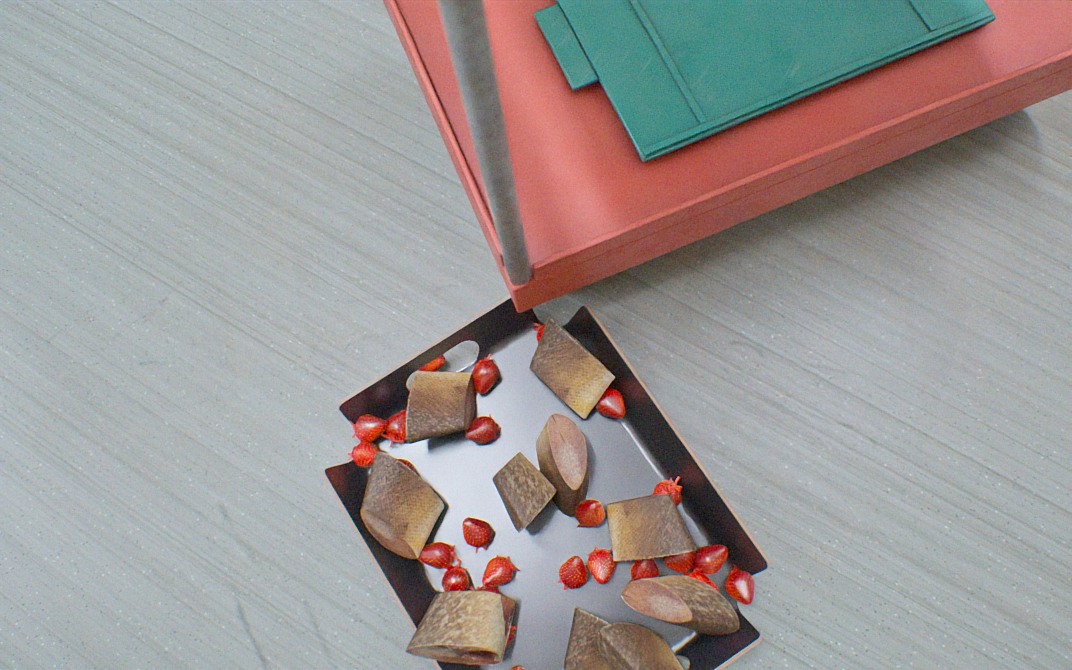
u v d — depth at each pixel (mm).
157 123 1094
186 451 977
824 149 791
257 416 985
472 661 858
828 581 912
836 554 920
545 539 931
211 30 1128
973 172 1031
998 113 896
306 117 1086
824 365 975
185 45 1124
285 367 999
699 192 822
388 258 1030
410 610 876
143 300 1029
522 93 858
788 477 944
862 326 986
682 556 891
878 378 969
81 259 1047
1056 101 1053
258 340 1009
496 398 974
